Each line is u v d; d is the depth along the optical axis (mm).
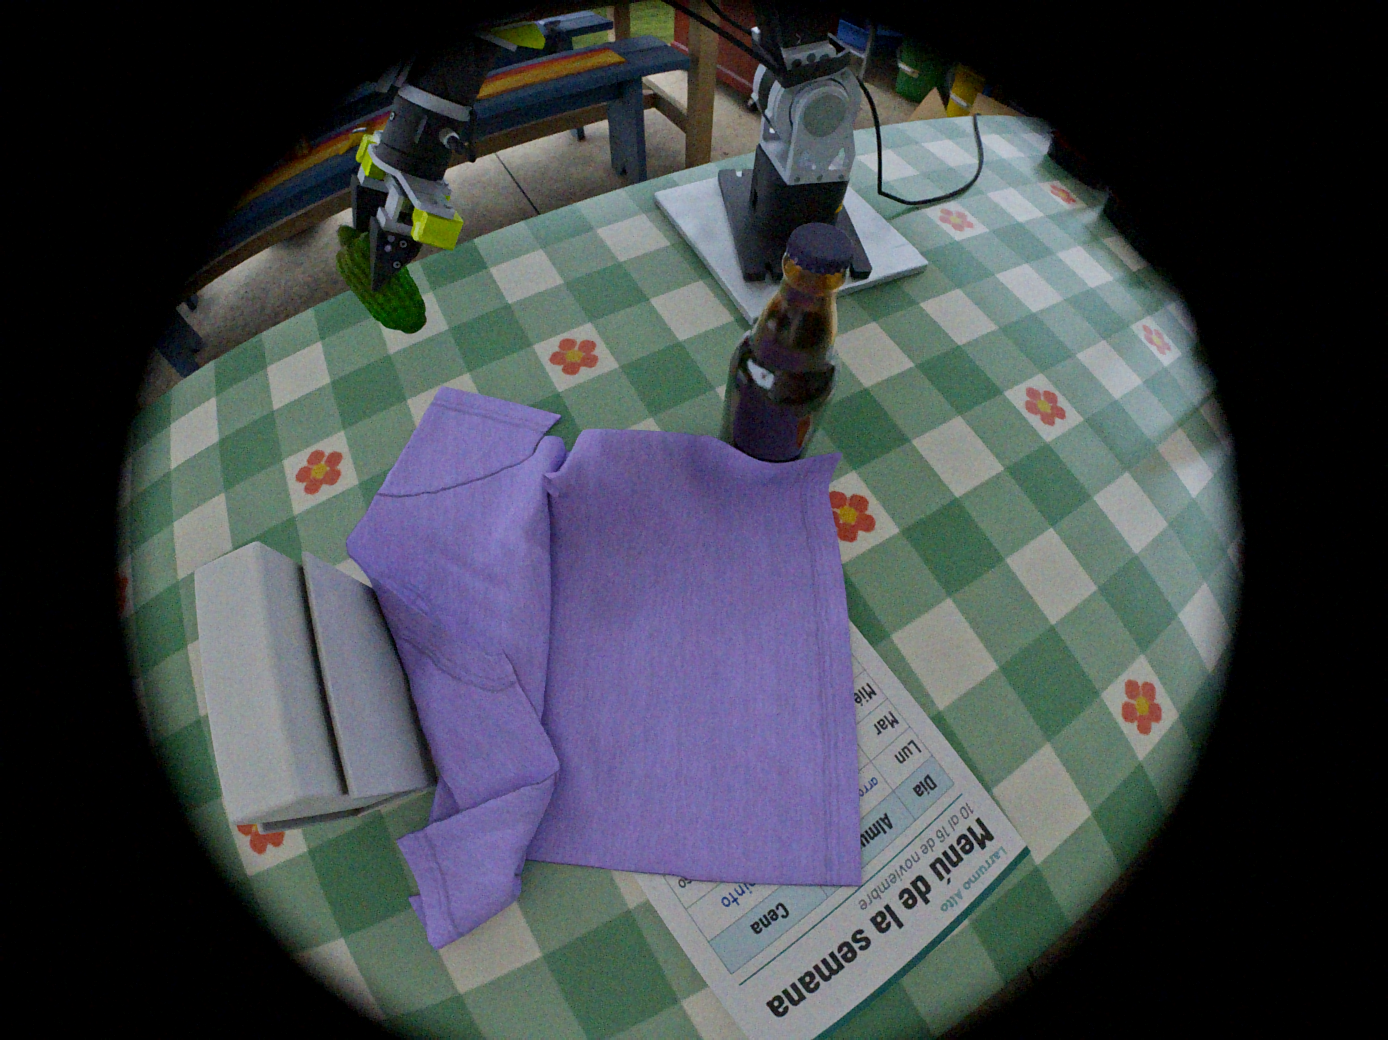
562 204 1640
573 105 1366
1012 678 334
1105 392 434
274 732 196
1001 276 488
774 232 457
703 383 422
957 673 335
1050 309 473
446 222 314
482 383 419
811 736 315
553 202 1645
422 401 411
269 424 403
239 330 1433
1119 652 340
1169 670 335
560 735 313
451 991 258
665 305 455
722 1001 260
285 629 226
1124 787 304
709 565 356
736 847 291
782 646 336
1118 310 481
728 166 544
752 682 327
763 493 376
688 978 266
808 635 340
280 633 221
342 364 427
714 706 321
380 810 296
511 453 391
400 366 426
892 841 294
